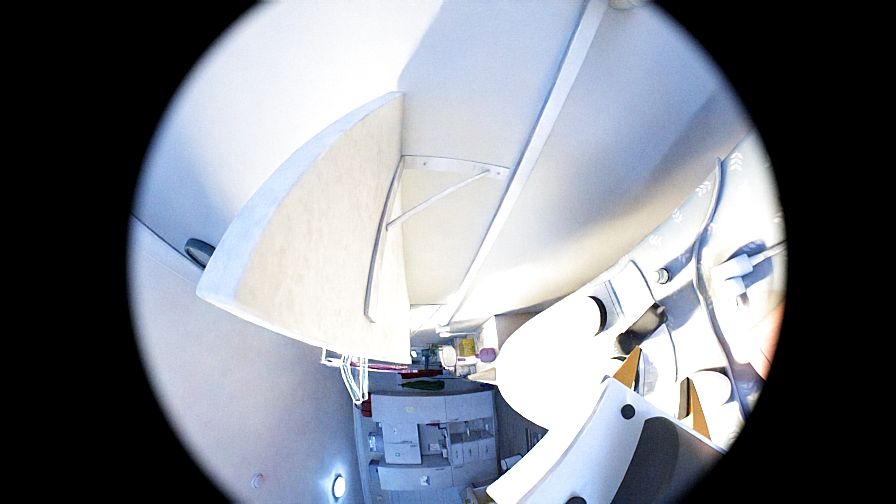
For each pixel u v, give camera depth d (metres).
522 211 0.326
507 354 0.667
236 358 0.508
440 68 0.118
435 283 0.563
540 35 0.076
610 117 0.144
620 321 0.231
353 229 0.084
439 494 1.575
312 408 1.194
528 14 0.057
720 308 0.064
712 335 0.066
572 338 0.351
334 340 0.059
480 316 0.954
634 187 0.247
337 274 0.067
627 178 0.232
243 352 0.583
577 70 0.097
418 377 2.927
